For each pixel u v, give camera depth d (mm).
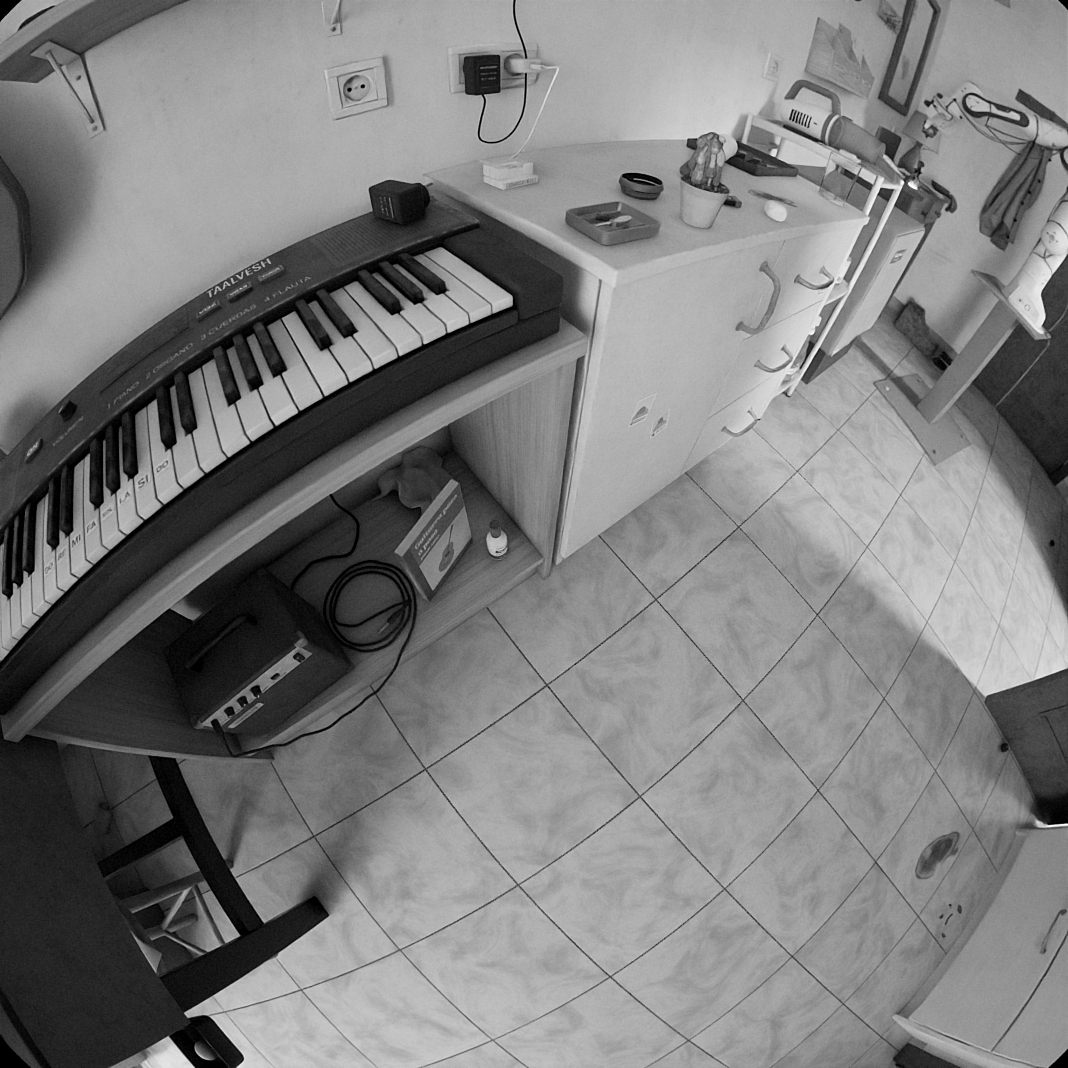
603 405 602
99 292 331
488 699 956
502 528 1005
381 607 912
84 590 248
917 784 815
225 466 299
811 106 620
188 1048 143
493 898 743
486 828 821
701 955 661
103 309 351
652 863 784
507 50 397
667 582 1095
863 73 596
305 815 799
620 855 796
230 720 613
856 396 1467
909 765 845
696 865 777
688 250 418
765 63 574
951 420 1459
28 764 235
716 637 1031
